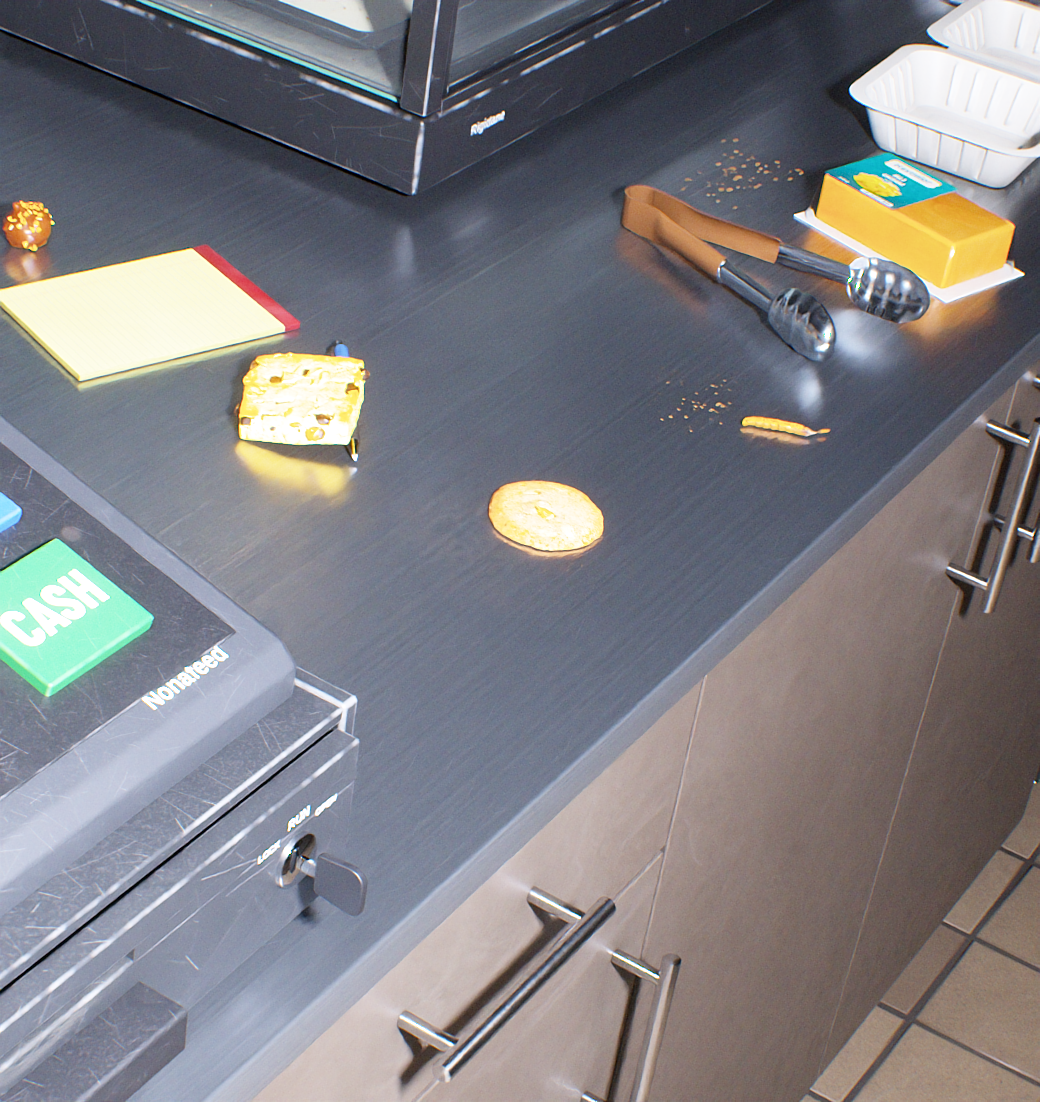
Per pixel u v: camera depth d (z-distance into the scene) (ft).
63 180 5.866
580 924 4.542
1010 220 6.382
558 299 5.702
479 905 4.417
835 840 6.480
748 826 5.709
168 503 4.814
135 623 3.641
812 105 6.818
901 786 6.901
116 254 5.603
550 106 6.347
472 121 6.026
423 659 4.513
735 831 5.634
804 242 6.114
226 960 3.694
